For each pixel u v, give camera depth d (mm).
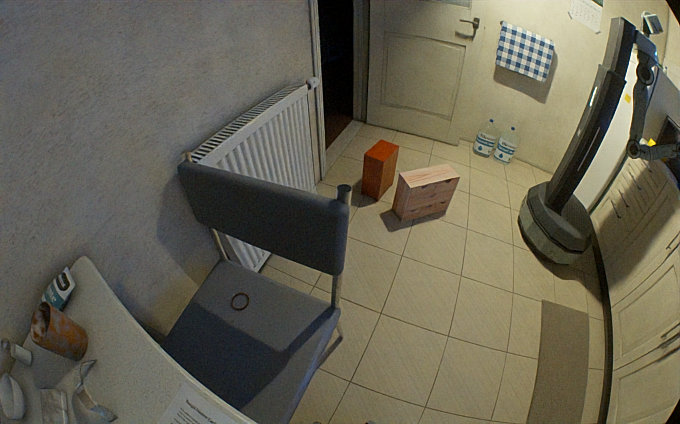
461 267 1145
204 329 544
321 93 1239
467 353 848
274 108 801
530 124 1505
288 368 483
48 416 120
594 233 1081
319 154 1488
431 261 1187
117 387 218
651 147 365
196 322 556
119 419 183
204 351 504
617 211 796
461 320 957
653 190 444
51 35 174
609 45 380
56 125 274
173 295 736
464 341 889
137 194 530
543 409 549
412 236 1302
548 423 486
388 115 1987
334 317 568
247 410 412
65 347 201
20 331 211
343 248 407
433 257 1202
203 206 501
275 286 629
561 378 615
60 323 206
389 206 1460
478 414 647
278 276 1184
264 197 396
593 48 731
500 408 636
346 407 761
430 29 1323
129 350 264
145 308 624
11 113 162
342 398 788
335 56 3877
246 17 623
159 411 209
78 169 356
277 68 873
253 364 489
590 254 1042
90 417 167
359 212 1439
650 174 472
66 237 355
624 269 631
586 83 955
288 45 870
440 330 942
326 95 2677
